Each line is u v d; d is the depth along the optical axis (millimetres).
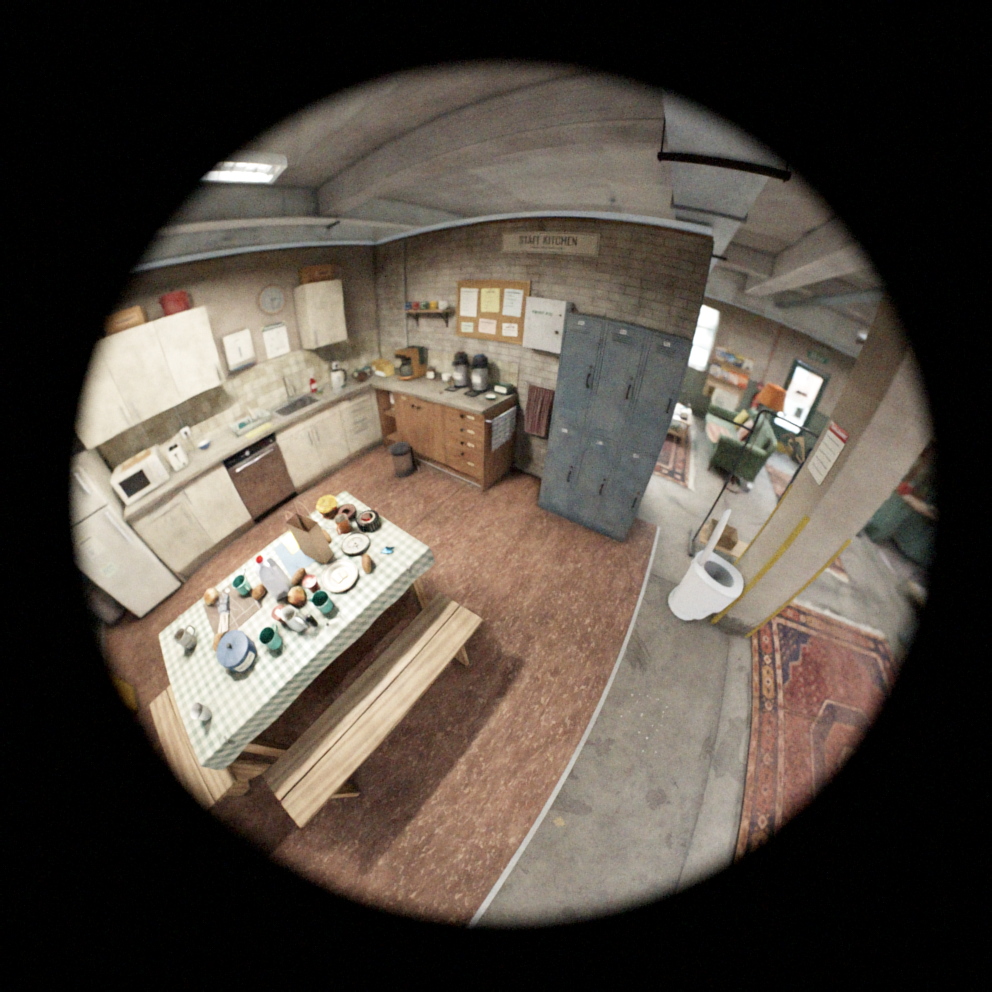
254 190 1210
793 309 3162
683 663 1615
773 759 932
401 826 825
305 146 942
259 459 2182
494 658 1700
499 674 1613
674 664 1618
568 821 894
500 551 2424
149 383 1150
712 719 1256
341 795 785
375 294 3027
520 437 3122
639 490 2185
